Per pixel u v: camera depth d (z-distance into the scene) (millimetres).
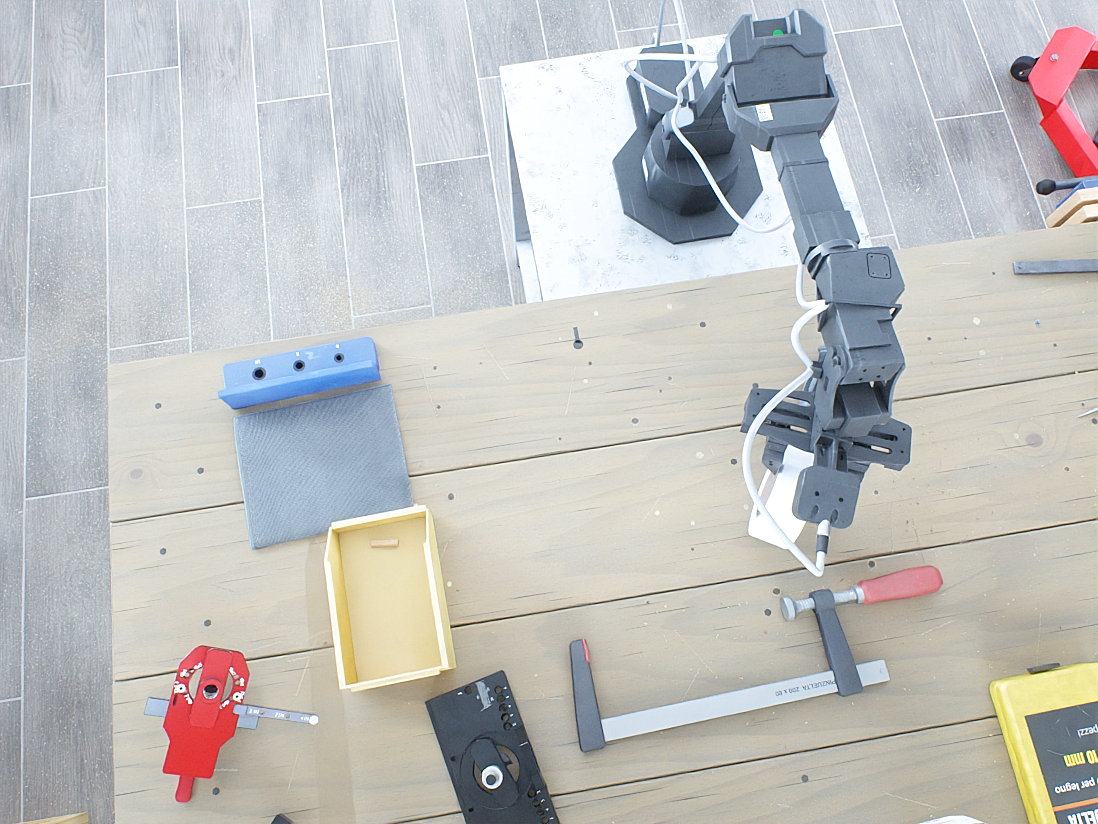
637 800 867
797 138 800
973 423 984
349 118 2020
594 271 1215
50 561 1720
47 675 1657
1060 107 1947
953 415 987
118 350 1850
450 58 2071
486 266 1914
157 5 2109
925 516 953
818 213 756
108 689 1651
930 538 946
